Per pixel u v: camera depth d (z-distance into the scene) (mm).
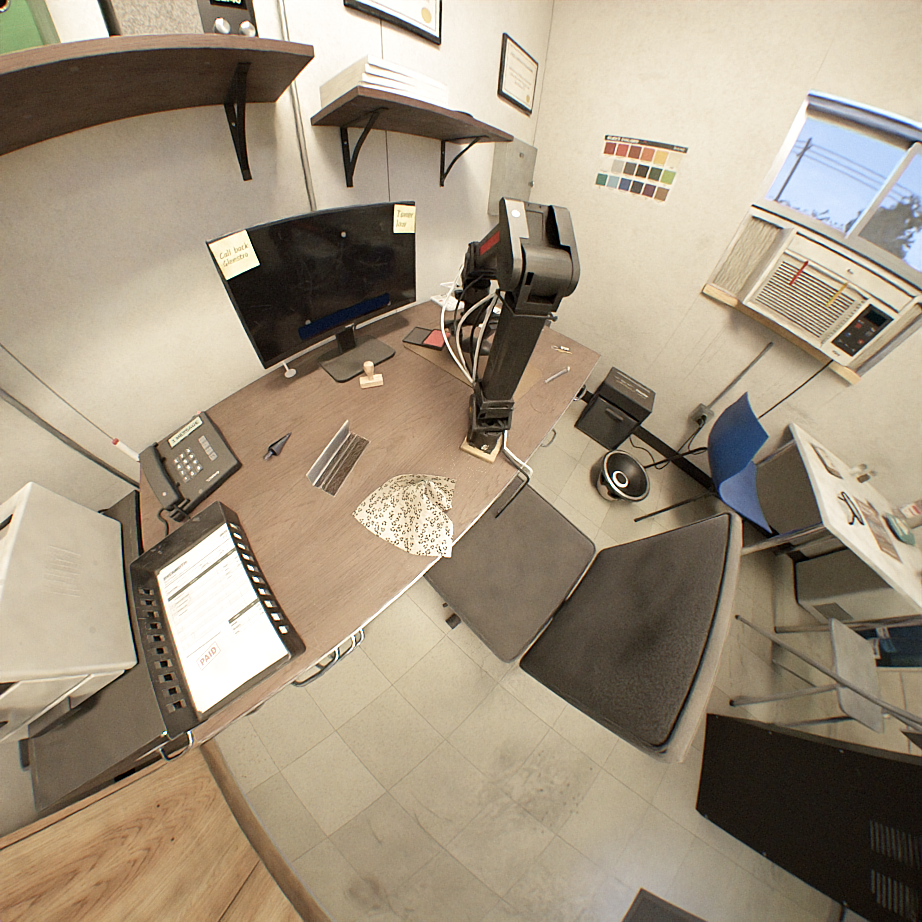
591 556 604
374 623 832
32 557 152
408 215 548
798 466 606
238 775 363
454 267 1148
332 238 467
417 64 388
